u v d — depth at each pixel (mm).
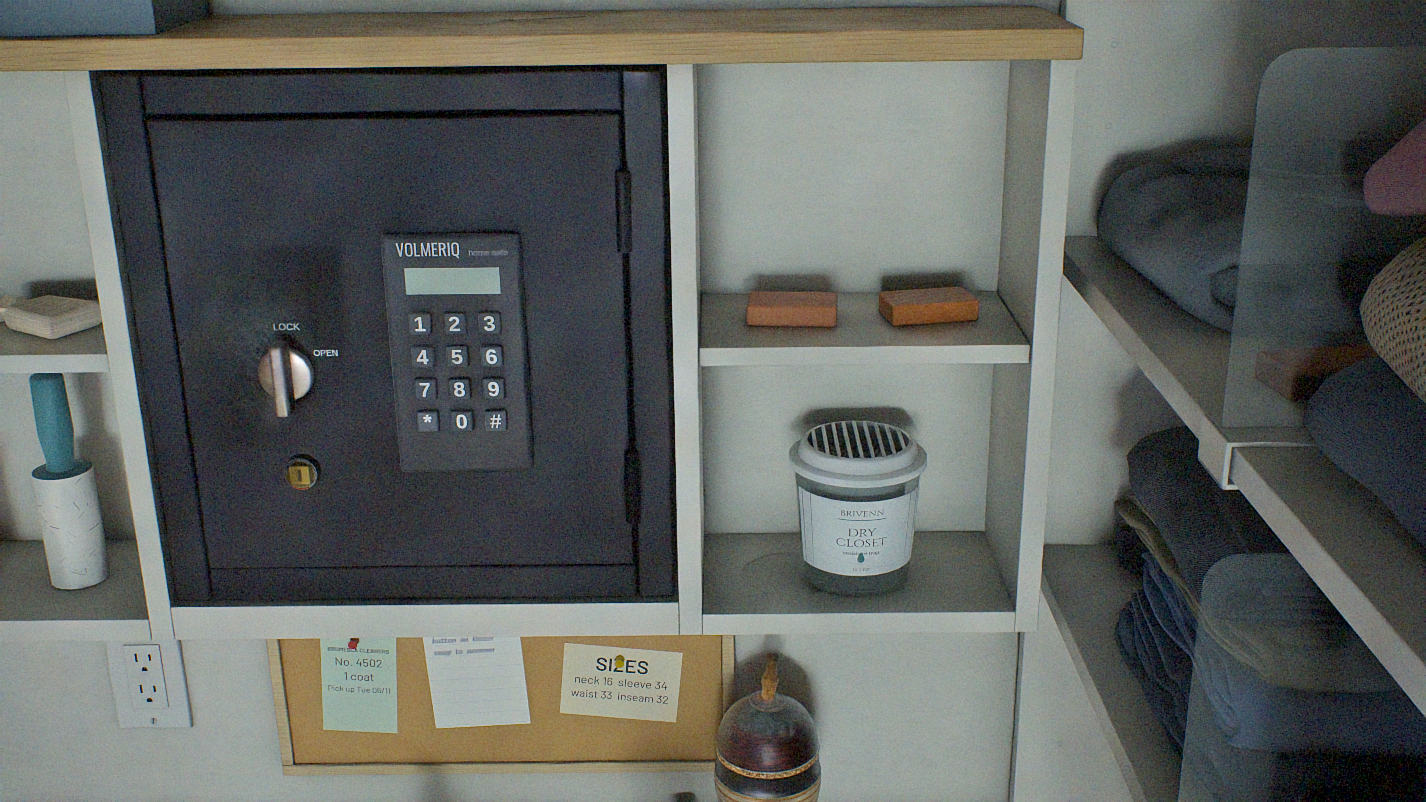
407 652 1395
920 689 1418
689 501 1183
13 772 1451
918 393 1317
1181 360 932
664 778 1452
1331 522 706
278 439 1167
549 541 1196
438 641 1391
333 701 1412
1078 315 1260
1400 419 696
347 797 1460
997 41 1050
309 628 1222
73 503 1245
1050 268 1118
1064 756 1407
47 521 1249
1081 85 1195
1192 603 1019
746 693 1420
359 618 1219
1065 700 1386
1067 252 1185
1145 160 1215
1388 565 664
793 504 1353
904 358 1147
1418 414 690
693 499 1183
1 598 1258
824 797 1459
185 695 1415
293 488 1181
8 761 1447
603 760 1435
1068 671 1376
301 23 1133
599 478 1178
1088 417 1291
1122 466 1307
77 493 1245
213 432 1165
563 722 1421
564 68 1080
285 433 1165
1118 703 1082
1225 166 1109
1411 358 668
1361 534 694
